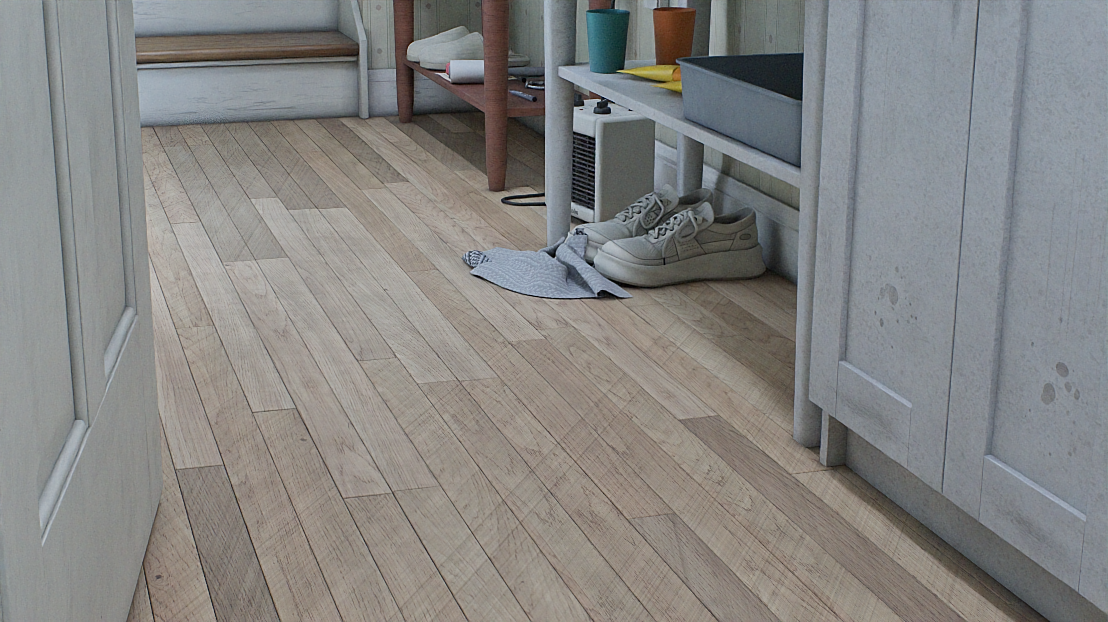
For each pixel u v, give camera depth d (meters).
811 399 2.006
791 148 2.097
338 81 4.309
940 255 1.696
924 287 1.731
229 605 1.667
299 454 2.061
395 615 1.648
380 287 2.784
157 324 2.577
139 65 4.136
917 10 1.716
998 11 1.561
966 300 1.655
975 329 1.644
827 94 1.903
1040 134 1.527
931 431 1.741
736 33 2.999
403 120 4.261
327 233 3.139
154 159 3.799
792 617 1.648
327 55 4.259
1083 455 1.504
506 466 2.025
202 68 4.197
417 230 3.167
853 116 1.852
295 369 2.372
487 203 3.389
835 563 1.768
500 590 1.701
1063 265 1.509
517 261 2.861
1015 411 1.603
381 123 4.254
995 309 1.607
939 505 1.828
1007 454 1.622
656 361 2.417
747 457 2.059
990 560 1.737
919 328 1.748
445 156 3.850
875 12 1.799
